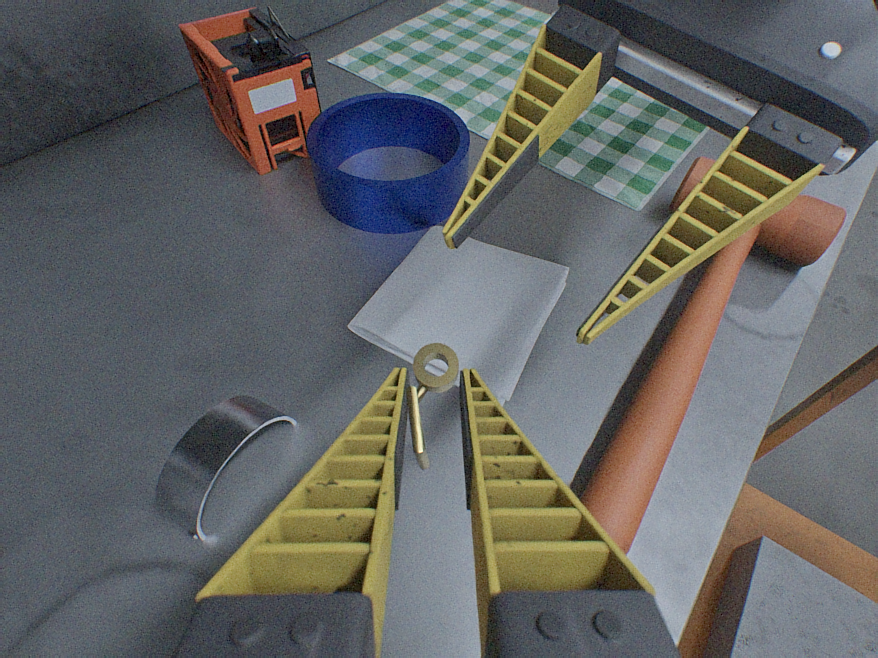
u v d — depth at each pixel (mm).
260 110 384
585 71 184
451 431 291
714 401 311
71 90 422
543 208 414
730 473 283
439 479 273
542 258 379
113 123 456
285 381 305
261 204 401
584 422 298
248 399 274
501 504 109
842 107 160
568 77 190
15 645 222
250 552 88
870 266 1678
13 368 303
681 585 248
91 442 277
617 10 188
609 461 257
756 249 396
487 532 93
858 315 1545
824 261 391
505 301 346
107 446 276
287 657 70
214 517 256
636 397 282
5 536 247
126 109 463
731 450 292
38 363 305
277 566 89
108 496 260
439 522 260
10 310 328
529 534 101
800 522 1010
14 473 266
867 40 163
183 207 394
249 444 280
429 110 422
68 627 226
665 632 76
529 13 639
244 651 71
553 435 292
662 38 184
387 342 321
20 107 402
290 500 101
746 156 177
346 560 89
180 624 228
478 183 185
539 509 100
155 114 468
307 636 72
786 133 164
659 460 256
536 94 196
